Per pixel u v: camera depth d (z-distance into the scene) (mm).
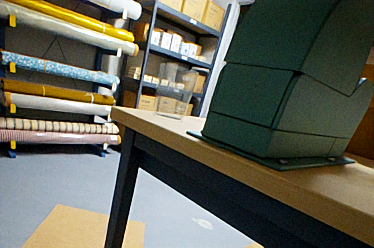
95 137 2910
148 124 512
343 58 384
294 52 328
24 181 2081
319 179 364
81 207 1902
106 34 2537
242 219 464
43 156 2676
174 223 1985
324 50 338
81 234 1594
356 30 369
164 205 2237
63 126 2686
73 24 2279
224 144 421
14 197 1828
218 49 3405
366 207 284
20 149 2717
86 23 2370
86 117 3196
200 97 3615
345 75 418
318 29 311
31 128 2503
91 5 2502
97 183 2353
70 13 2264
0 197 1789
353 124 567
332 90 411
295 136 405
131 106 3174
